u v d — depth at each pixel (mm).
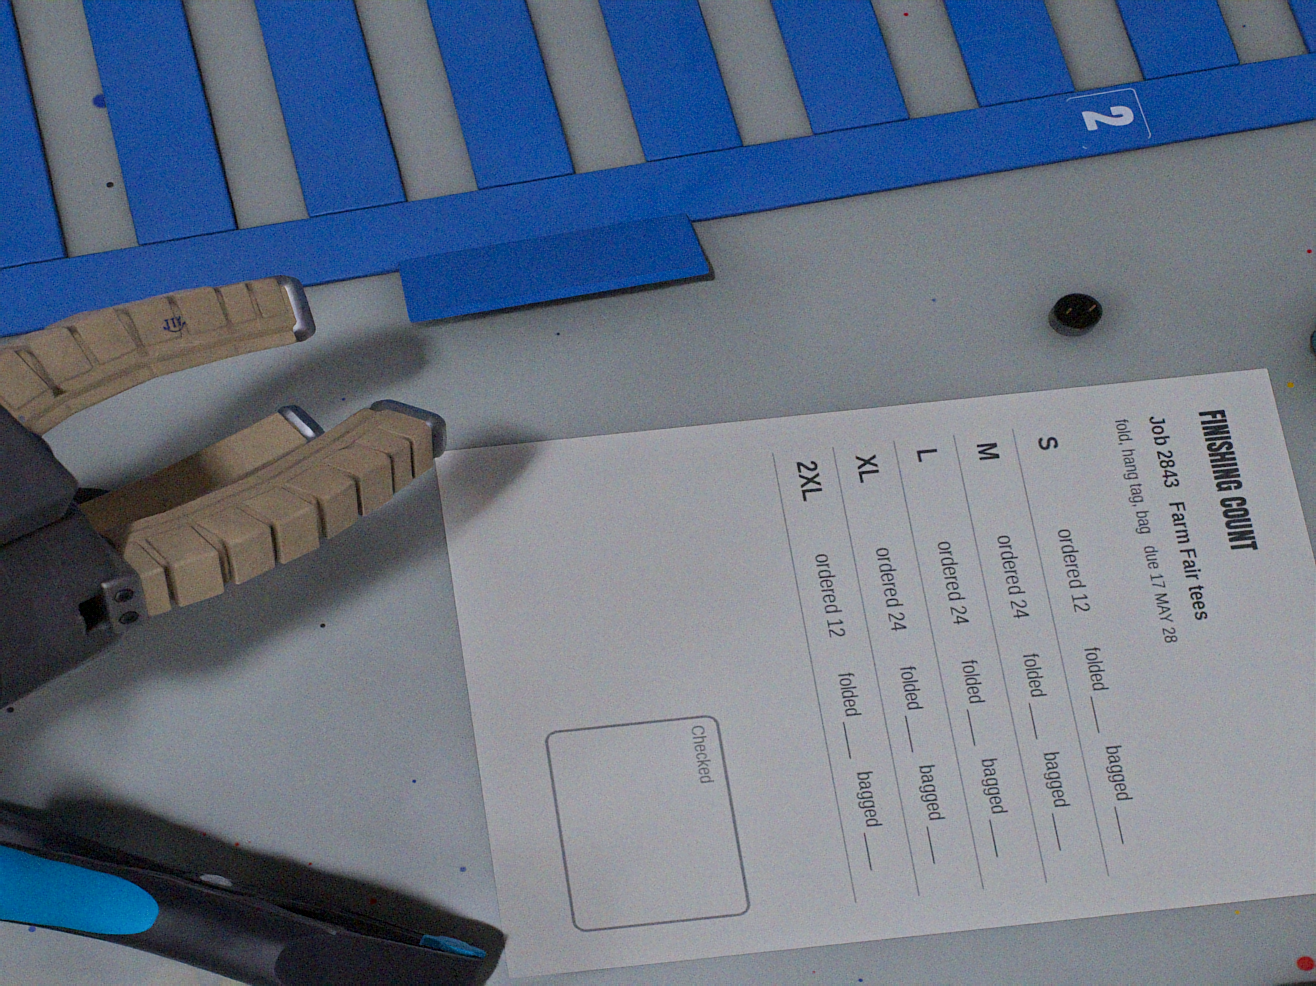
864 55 695
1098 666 647
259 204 687
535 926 629
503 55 695
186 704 646
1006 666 647
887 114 689
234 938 547
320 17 699
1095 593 653
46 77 699
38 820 638
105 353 484
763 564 656
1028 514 659
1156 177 688
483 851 635
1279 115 688
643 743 642
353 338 675
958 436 666
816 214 685
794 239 683
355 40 697
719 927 628
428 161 691
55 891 538
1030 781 639
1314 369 671
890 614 652
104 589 448
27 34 703
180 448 667
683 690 646
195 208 683
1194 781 638
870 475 663
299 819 638
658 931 628
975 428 666
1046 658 648
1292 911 629
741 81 697
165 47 697
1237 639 649
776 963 626
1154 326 675
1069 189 687
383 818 637
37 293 676
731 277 680
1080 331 664
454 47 696
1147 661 647
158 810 638
